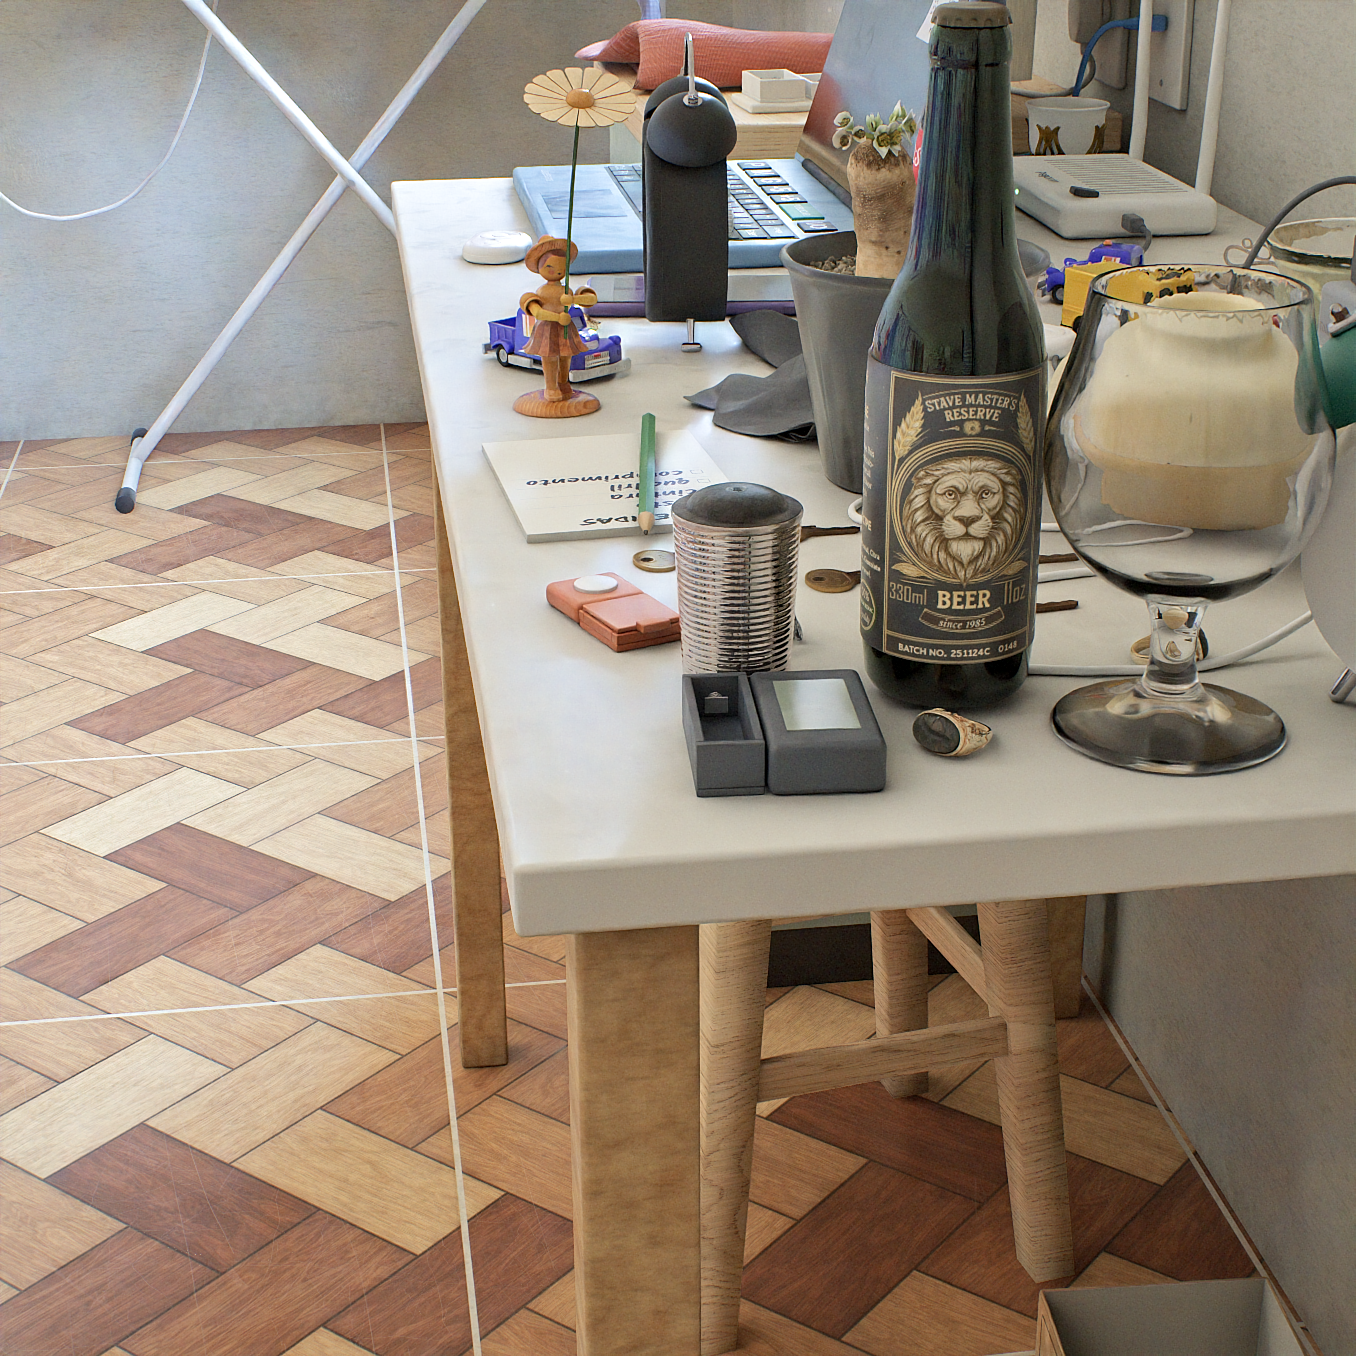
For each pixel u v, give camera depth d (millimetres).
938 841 721
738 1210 1631
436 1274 1744
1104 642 873
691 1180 777
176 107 3665
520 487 1043
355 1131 1924
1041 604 905
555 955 2200
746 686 786
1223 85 1695
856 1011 2101
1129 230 1544
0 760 2626
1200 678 840
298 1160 1885
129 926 2258
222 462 3698
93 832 2452
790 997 2125
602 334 1325
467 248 1504
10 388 3789
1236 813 735
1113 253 1366
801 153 1761
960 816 734
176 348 3805
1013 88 1984
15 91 3620
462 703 1888
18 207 3506
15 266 3718
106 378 3806
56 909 2291
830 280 992
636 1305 792
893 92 1559
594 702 822
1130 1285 1500
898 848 719
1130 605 910
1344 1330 1611
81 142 3663
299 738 2679
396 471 3647
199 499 3520
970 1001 2116
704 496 803
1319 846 742
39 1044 2054
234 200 3731
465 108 3732
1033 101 1786
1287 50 1577
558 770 768
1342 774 762
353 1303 1712
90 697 2797
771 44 2011
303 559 3261
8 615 3060
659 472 1063
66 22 3594
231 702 2780
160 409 3838
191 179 3709
